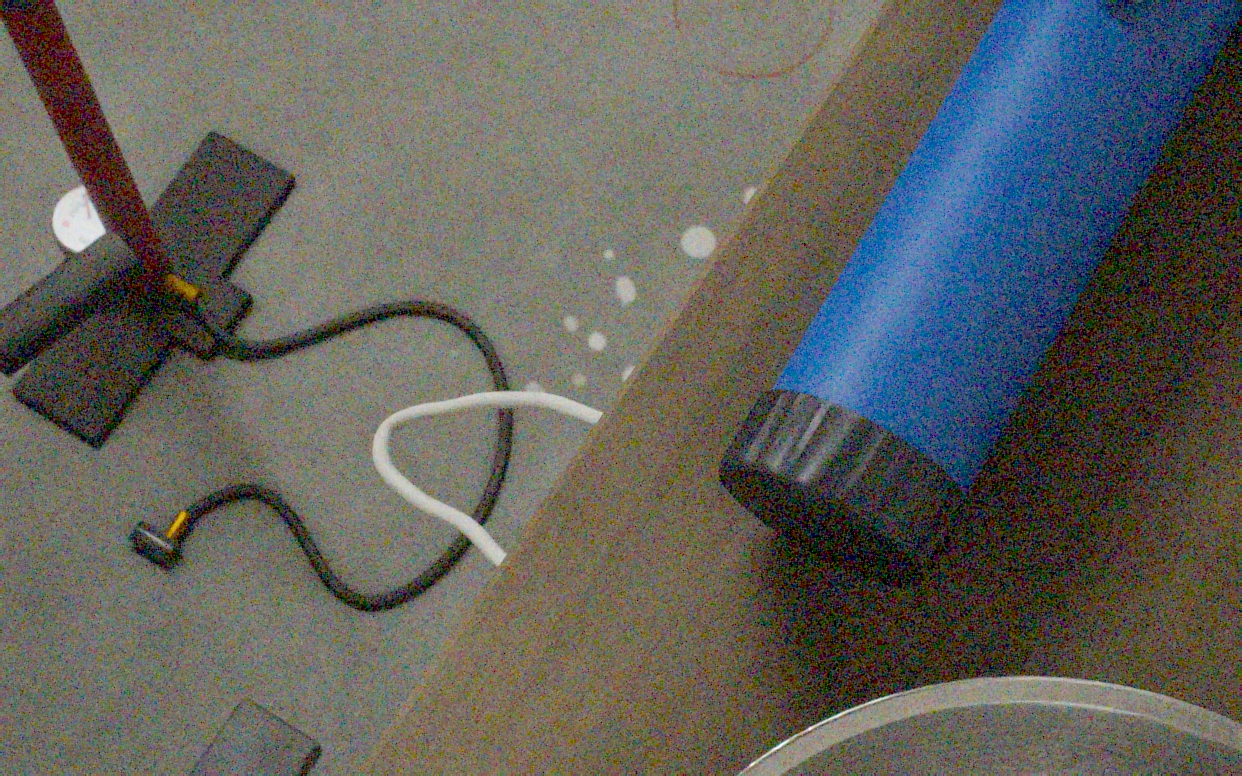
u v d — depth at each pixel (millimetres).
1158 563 542
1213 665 534
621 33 2137
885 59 586
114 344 2039
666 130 2105
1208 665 534
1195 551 543
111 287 1307
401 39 2141
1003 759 479
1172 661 535
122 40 2148
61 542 1995
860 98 582
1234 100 580
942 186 526
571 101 2117
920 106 581
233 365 2043
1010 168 523
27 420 2031
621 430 556
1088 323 562
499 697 536
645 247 2069
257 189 2083
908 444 507
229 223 2073
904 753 471
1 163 2111
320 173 2100
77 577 1985
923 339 513
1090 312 563
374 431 2020
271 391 2034
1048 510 547
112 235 1309
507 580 545
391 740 534
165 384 2039
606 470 553
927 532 512
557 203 2085
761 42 2131
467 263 2068
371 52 2138
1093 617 539
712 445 554
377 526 1992
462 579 1975
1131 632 537
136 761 1933
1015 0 545
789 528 537
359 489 2003
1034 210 521
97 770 1931
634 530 548
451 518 949
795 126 2103
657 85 2119
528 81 2124
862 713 457
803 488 505
